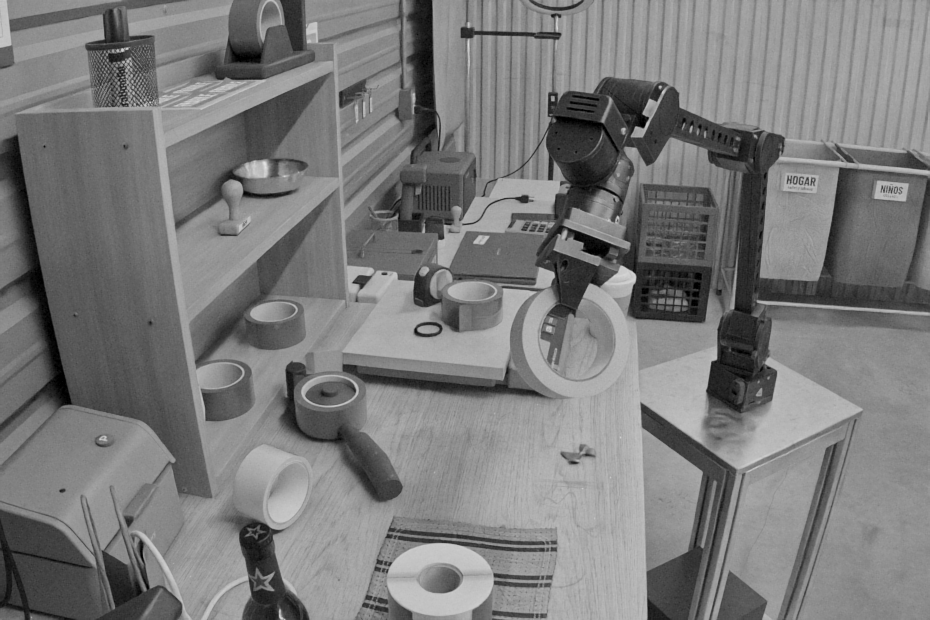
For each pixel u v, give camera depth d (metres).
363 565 0.895
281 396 1.230
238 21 1.147
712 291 3.923
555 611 0.832
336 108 1.385
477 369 1.217
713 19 3.417
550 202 2.728
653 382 1.550
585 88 3.632
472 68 3.669
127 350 0.922
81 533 0.732
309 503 0.996
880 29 3.318
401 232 2.159
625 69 3.582
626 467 1.077
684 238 3.757
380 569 0.886
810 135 3.569
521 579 0.875
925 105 3.418
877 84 3.413
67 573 0.739
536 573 0.884
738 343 1.395
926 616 1.900
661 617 1.665
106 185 0.836
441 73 3.000
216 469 1.025
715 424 1.410
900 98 3.427
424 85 3.066
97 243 0.868
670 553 2.195
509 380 1.237
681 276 3.945
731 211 3.710
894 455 2.605
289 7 1.289
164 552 0.878
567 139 0.747
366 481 1.043
